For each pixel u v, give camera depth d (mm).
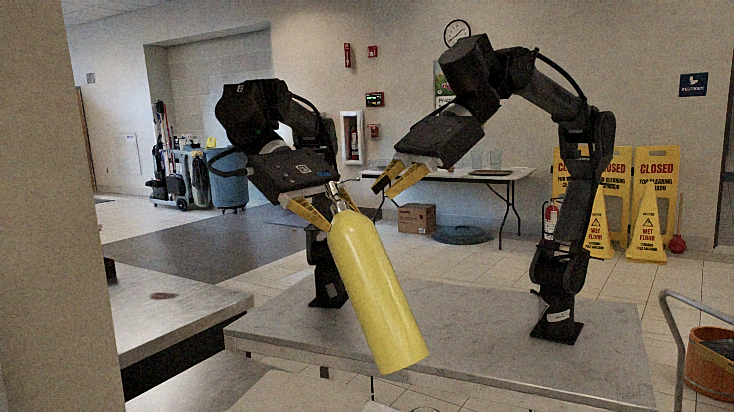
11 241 668
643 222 4339
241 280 4389
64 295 727
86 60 9834
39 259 697
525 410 2356
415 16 5746
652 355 2808
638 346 912
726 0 4183
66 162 716
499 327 1010
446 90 5688
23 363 691
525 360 878
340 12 6313
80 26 9717
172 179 7648
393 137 6216
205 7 7678
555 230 957
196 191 7607
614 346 915
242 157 7234
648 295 3644
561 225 951
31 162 680
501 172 5033
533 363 867
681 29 4381
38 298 700
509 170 5026
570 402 784
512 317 1054
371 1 6033
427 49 5738
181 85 9076
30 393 702
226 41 8210
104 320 778
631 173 4622
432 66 5742
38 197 690
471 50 685
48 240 704
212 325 1391
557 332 942
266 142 747
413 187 6188
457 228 5502
